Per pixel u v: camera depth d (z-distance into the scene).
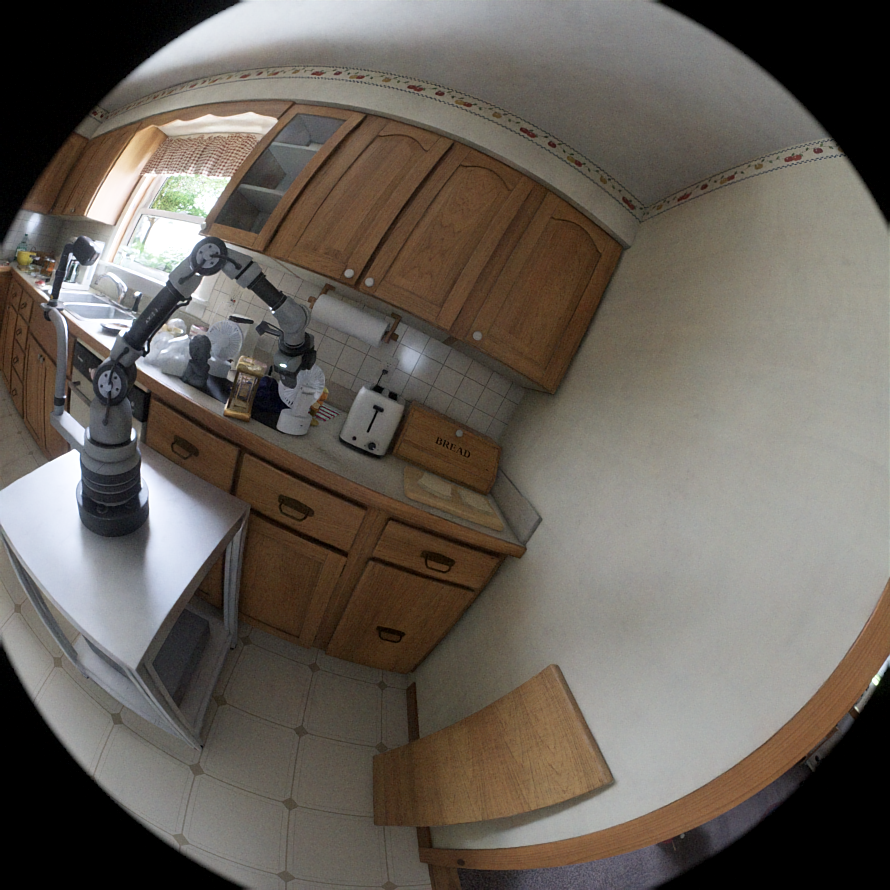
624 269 0.847
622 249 0.882
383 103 0.545
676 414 0.487
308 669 0.830
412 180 0.699
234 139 0.621
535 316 0.892
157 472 0.458
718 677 0.187
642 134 0.436
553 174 0.722
